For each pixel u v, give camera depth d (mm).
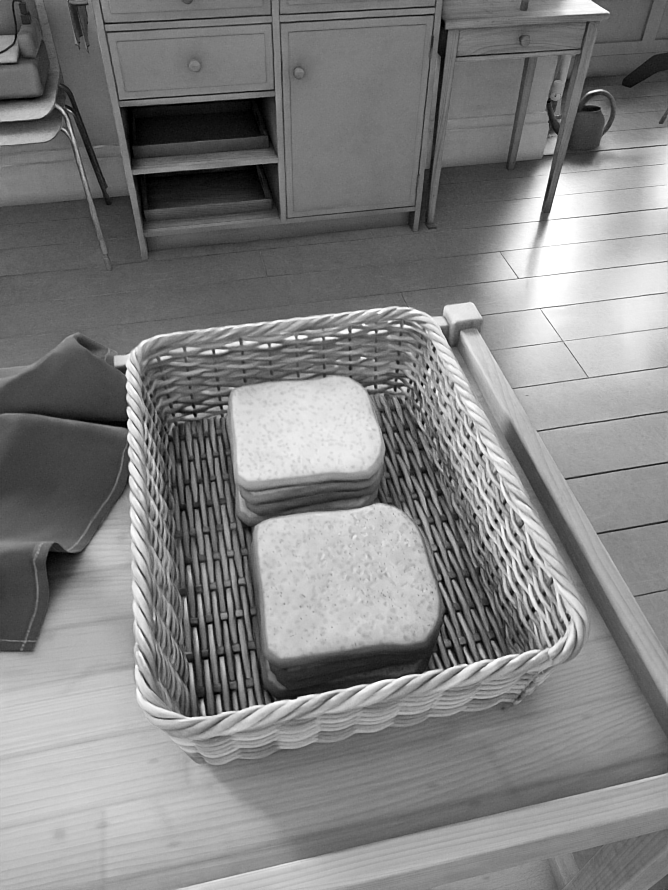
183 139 2333
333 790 431
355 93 2174
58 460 592
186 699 452
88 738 450
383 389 662
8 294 2267
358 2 2005
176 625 471
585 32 2234
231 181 2586
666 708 450
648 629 483
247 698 465
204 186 2557
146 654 394
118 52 1964
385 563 469
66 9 2284
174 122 2425
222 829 415
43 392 604
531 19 2149
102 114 2524
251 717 370
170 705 408
